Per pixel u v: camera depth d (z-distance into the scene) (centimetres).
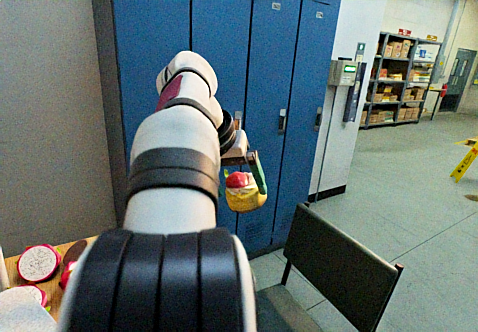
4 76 127.2
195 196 13.2
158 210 12.2
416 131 662.4
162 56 117.9
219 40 128.9
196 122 16.1
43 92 137.1
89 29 138.2
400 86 768.7
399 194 320.1
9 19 121.5
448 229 254.8
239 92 144.4
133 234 11.6
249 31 137.2
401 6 654.8
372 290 75.8
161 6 111.0
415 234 243.7
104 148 161.8
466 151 518.2
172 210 12.3
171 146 14.7
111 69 120.3
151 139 15.1
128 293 9.0
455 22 807.1
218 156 16.9
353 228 247.0
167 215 12.1
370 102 617.1
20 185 145.5
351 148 294.3
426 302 172.5
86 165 159.7
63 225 164.2
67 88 141.9
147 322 8.7
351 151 296.1
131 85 115.4
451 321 160.4
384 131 639.1
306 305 165.1
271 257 204.0
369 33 248.2
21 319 41.1
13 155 139.4
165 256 10.1
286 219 202.1
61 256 83.4
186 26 118.9
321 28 158.6
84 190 163.8
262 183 48.6
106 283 9.2
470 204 306.8
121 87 113.6
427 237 240.4
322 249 91.6
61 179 155.1
